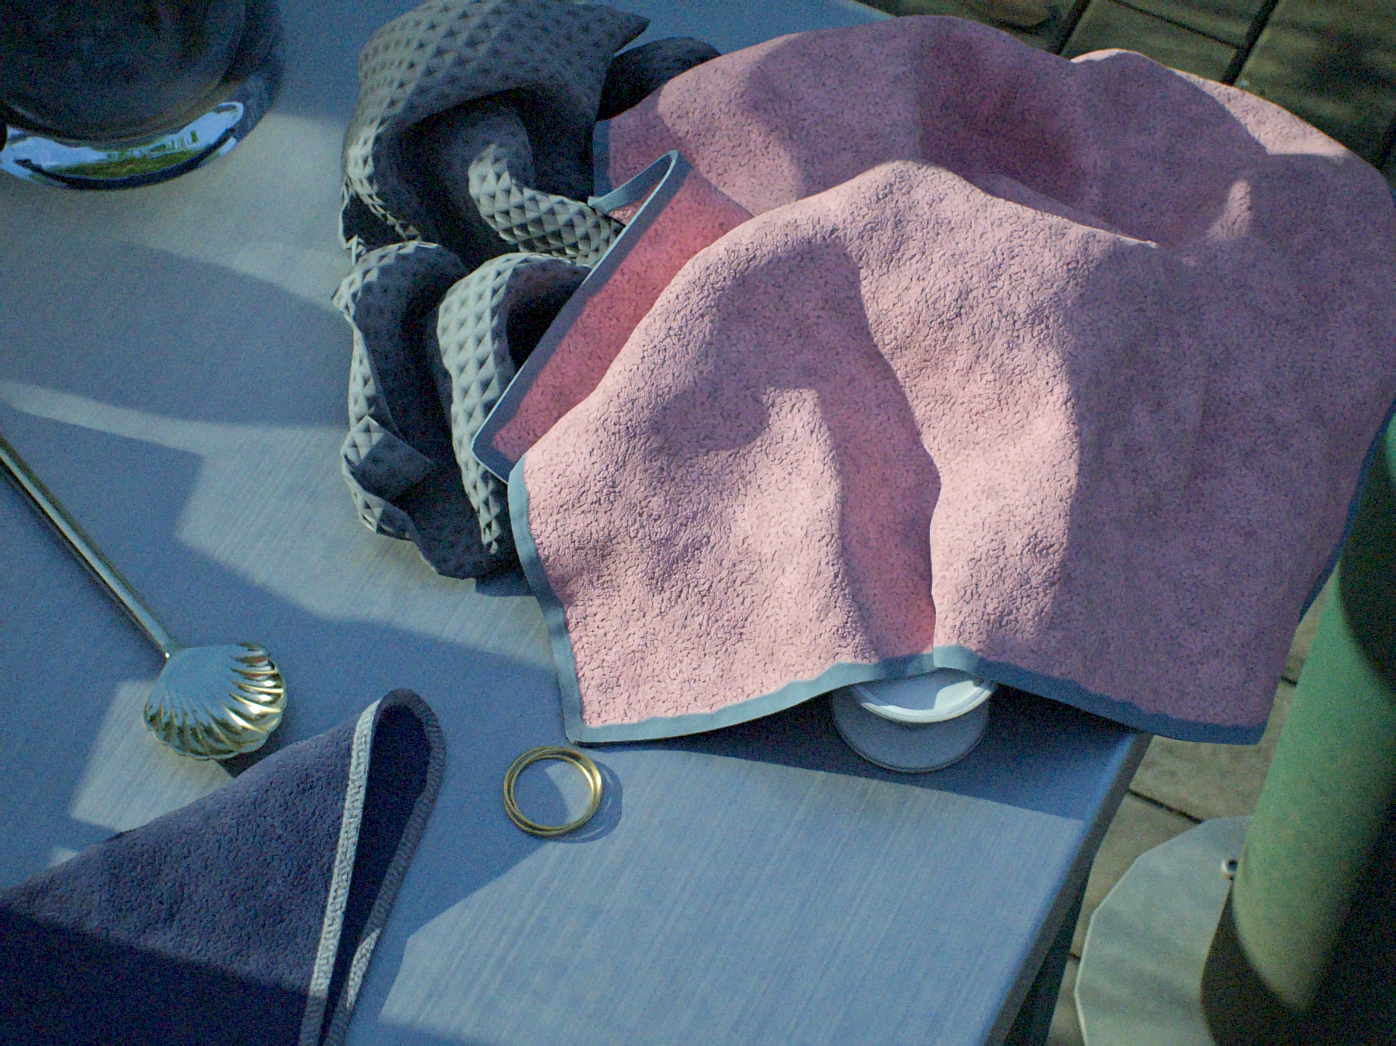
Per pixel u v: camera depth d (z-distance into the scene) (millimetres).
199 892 753
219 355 842
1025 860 772
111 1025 735
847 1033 747
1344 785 1449
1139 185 875
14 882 761
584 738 783
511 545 802
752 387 785
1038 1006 1178
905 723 762
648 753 784
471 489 797
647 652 786
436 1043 742
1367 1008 1596
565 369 802
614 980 752
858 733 786
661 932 759
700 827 774
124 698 788
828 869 769
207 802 761
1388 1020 1618
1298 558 831
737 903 763
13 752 779
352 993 746
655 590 782
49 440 827
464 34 825
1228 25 2070
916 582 779
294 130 882
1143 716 790
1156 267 807
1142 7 2080
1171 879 1740
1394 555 1325
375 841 767
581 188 843
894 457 795
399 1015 746
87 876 754
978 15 2069
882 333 794
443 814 774
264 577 807
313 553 811
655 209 805
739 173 833
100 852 756
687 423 780
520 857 768
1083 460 778
